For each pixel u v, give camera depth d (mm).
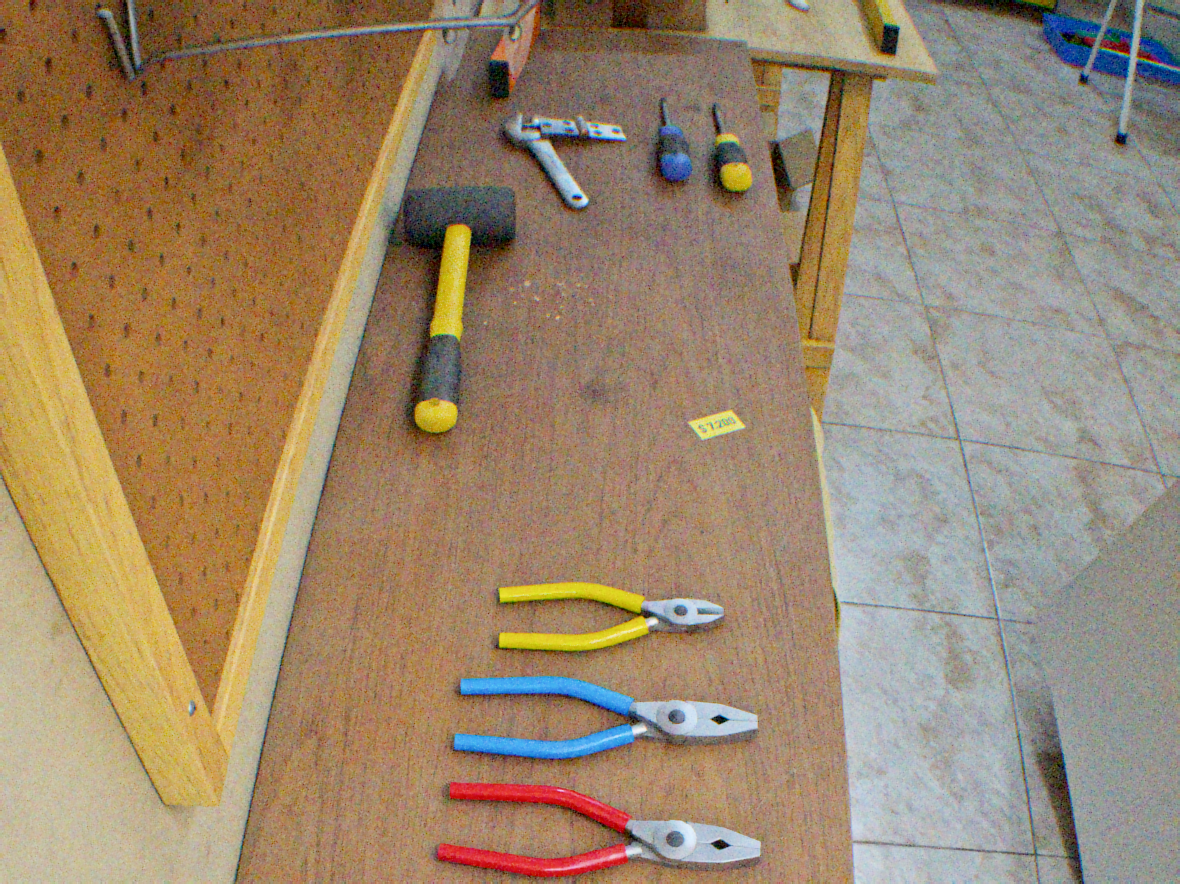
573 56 1238
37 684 448
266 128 558
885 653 1806
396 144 876
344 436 916
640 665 805
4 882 432
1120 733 1435
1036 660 1797
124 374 435
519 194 1077
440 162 1113
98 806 521
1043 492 1966
